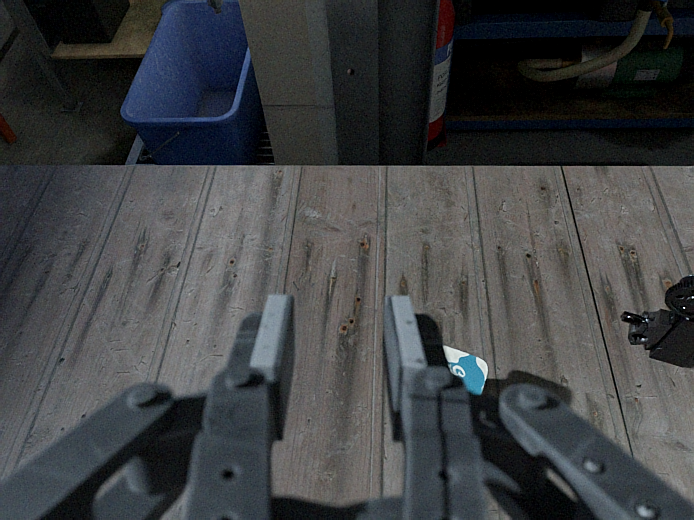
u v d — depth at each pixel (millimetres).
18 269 667
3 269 668
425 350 134
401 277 629
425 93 1005
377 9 826
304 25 834
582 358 559
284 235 676
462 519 77
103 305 629
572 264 627
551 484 114
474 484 83
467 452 89
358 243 662
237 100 1151
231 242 674
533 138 1847
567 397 536
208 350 587
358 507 87
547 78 1556
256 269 647
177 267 655
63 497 85
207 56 1512
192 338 597
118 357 588
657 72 1733
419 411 105
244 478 83
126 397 108
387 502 88
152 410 104
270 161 1451
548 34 1552
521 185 703
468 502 79
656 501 86
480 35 1564
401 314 142
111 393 564
